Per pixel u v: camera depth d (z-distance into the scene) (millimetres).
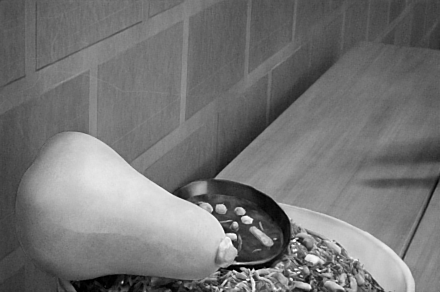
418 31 2255
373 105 1192
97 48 763
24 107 671
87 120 762
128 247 546
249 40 1113
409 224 867
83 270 560
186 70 943
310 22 1353
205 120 1010
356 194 927
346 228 675
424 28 2334
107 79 786
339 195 923
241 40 1086
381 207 900
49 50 694
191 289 570
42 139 700
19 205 562
